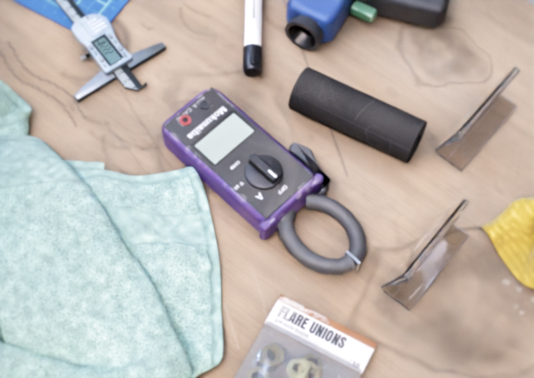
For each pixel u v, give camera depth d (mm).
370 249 918
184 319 879
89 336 831
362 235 901
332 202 914
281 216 904
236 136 933
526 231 914
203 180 939
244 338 878
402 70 1007
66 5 1022
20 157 914
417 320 887
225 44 1018
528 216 911
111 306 848
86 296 845
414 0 1000
